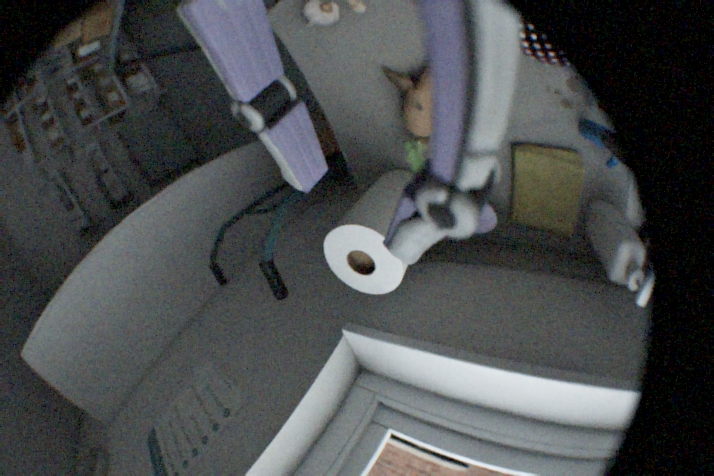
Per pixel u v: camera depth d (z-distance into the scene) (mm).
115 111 911
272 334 421
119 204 1465
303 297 465
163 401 422
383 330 297
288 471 280
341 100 255
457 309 248
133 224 512
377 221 205
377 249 212
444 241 339
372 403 334
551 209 134
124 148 1379
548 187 120
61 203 1002
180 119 1541
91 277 430
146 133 1388
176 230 627
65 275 1187
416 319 279
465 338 213
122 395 513
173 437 312
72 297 382
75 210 1020
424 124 185
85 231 1250
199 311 729
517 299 191
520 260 207
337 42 160
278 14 131
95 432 463
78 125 818
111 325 493
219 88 1062
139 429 375
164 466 259
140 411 434
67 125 700
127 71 770
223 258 778
